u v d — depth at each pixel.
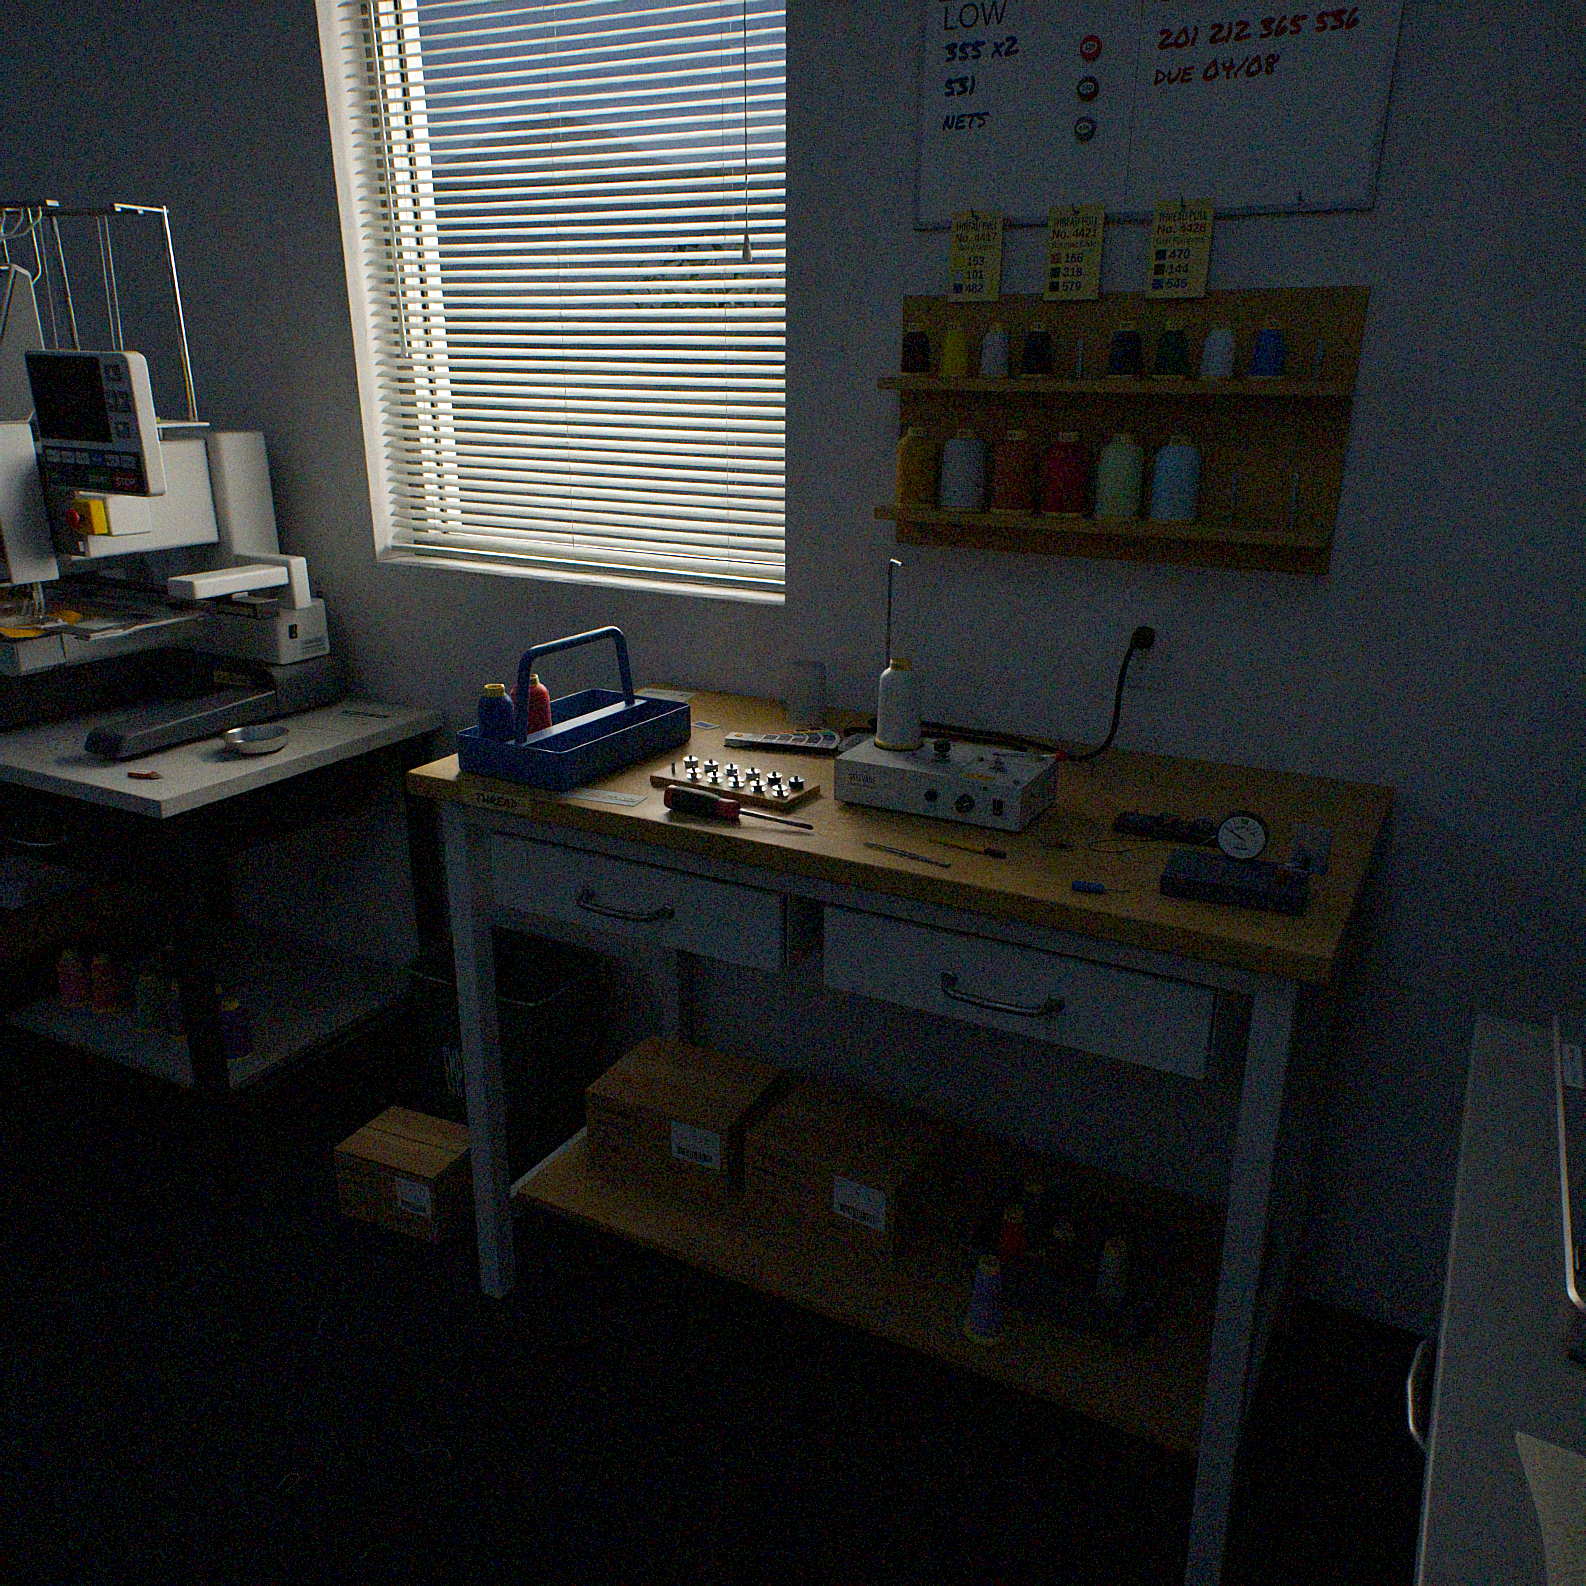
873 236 1.903
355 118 2.318
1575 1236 0.817
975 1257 1.831
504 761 1.754
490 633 2.461
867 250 1.913
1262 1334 1.807
